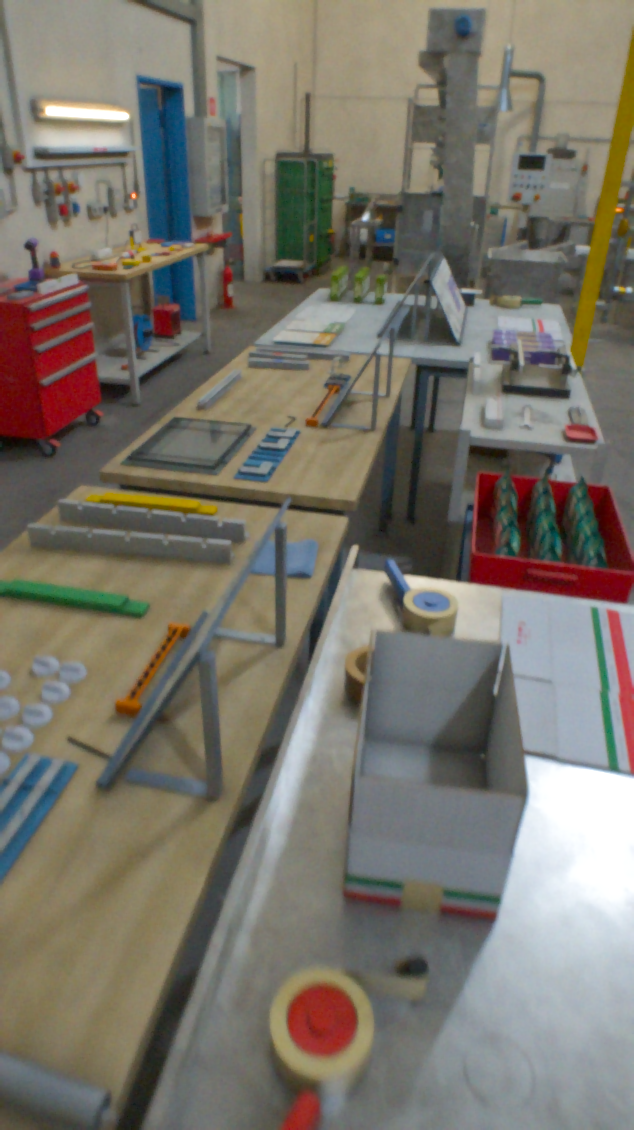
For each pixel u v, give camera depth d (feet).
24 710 3.898
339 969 2.776
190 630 4.572
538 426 7.683
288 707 8.129
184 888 3.059
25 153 14.391
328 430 7.880
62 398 14.096
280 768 3.397
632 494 13.327
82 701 4.048
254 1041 2.544
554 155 33.635
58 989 2.681
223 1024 2.591
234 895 2.821
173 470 6.845
